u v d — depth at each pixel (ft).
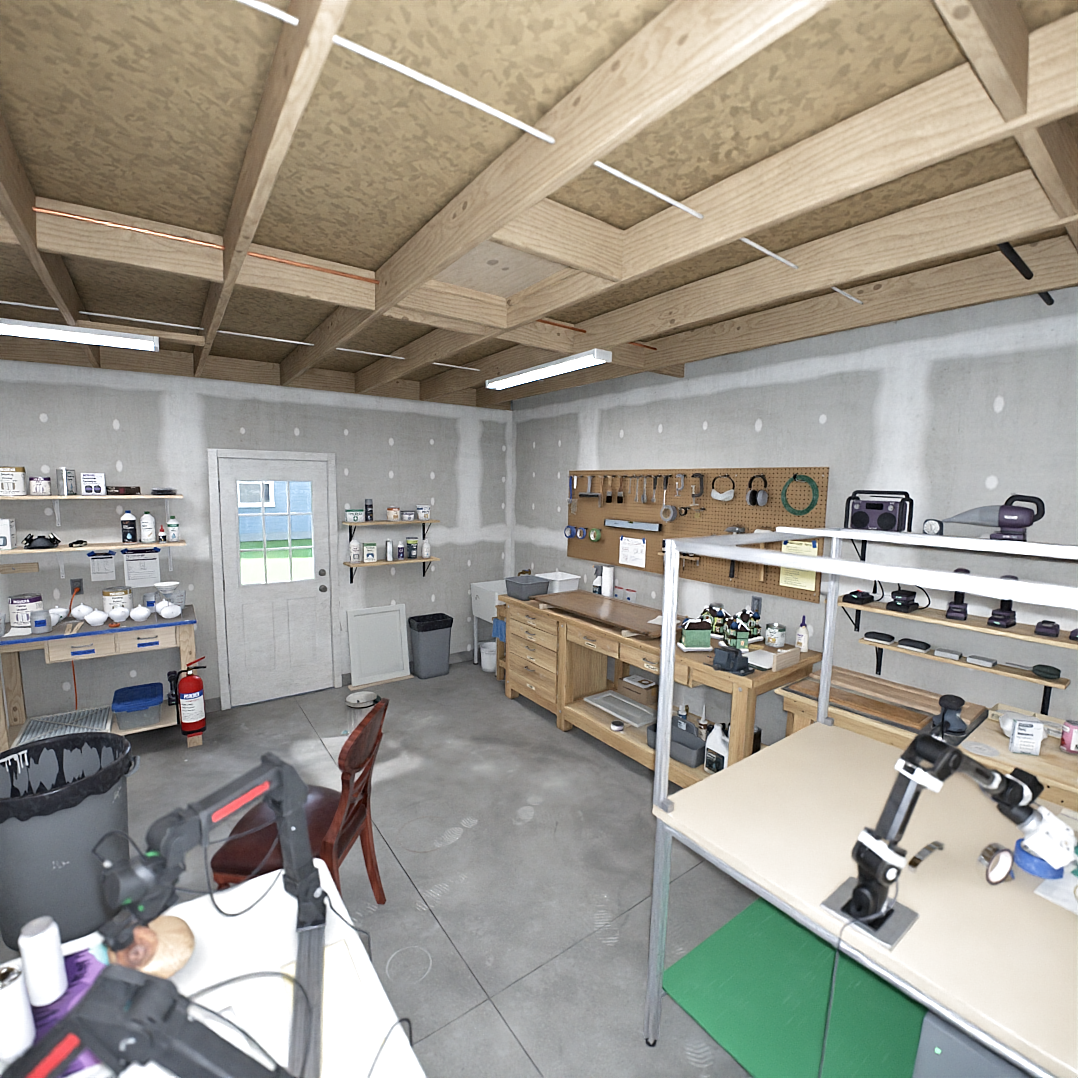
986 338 7.634
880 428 8.920
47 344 10.998
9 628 10.419
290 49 3.211
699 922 7.162
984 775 3.876
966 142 3.575
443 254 5.900
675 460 12.572
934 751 3.745
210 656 13.394
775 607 10.684
